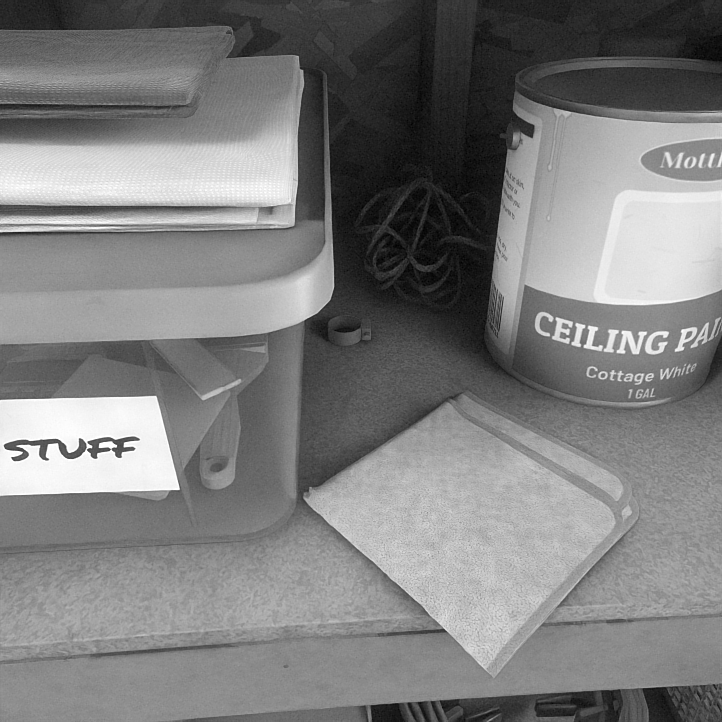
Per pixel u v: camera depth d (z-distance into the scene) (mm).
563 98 369
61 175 263
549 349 439
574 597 320
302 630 312
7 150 290
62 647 306
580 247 392
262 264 251
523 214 418
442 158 666
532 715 645
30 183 260
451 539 341
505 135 414
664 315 401
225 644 314
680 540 349
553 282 415
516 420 427
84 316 225
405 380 472
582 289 405
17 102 285
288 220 281
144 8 653
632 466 396
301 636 314
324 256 246
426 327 534
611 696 613
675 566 335
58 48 395
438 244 566
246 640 313
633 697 584
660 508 367
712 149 344
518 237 429
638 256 381
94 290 225
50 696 326
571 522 350
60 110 290
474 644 297
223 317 227
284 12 662
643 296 394
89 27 660
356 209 785
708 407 443
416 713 563
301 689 338
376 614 313
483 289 572
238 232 278
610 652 336
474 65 702
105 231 278
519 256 432
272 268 248
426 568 326
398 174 764
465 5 590
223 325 227
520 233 426
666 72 445
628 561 337
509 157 429
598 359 425
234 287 226
